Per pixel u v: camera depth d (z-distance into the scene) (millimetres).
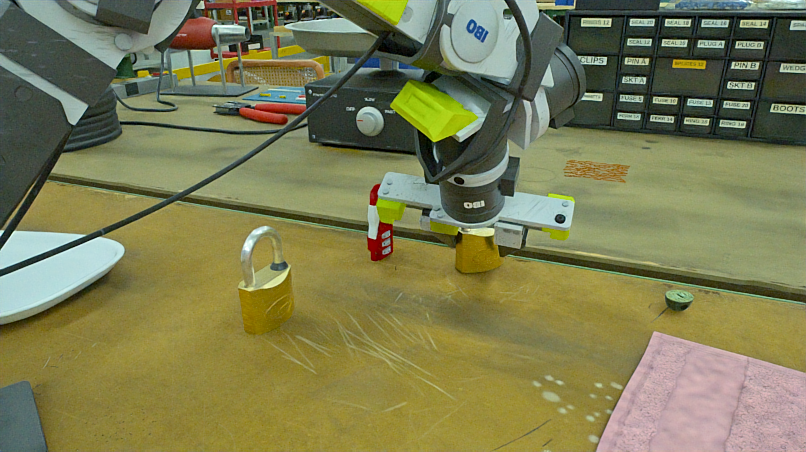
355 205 729
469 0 333
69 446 359
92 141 999
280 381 413
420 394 398
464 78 380
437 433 364
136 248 623
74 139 975
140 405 392
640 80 1003
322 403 391
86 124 987
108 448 357
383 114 910
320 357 438
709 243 610
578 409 381
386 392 400
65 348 455
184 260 594
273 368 427
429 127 355
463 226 467
